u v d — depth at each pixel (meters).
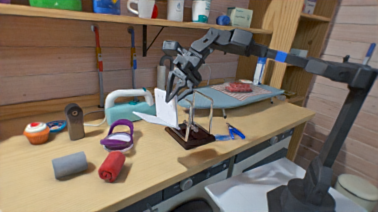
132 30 1.028
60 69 0.926
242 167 1.066
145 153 0.715
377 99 1.452
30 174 0.579
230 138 0.861
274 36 1.396
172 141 0.803
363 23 1.444
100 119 0.924
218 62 1.543
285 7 1.306
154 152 0.725
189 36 1.296
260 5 1.439
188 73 0.500
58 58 0.906
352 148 1.620
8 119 0.856
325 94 1.708
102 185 0.563
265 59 1.322
